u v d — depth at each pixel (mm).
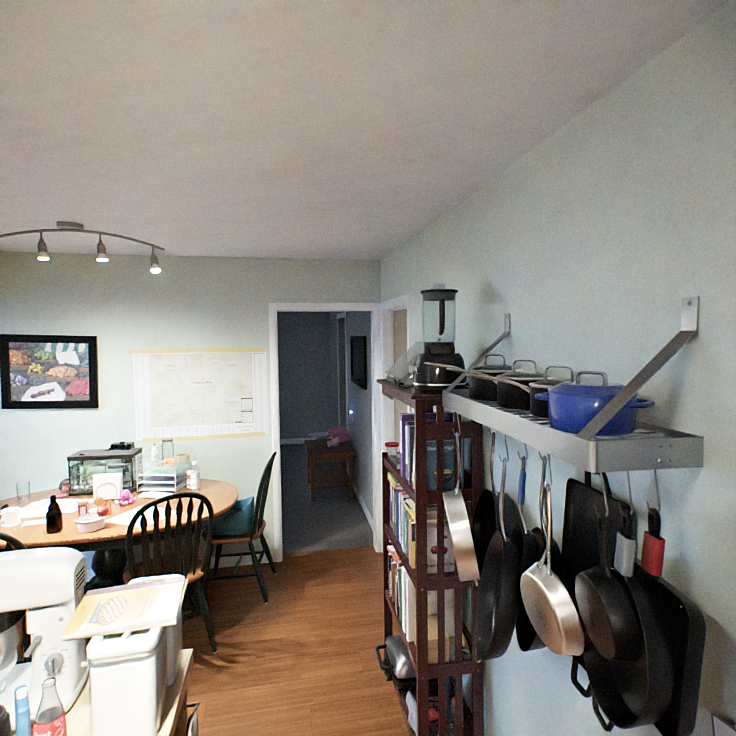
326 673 2759
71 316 3698
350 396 6066
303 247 3454
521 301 1732
